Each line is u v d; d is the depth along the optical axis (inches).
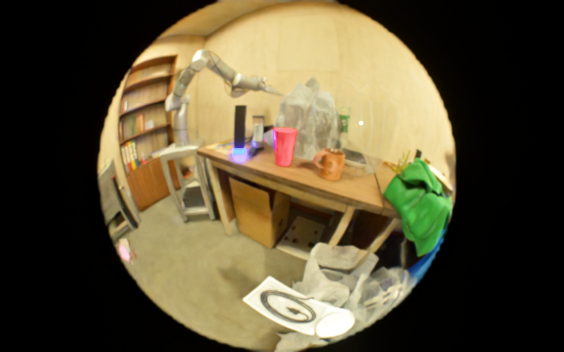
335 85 30.10
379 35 10.53
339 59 25.23
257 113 46.65
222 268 27.41
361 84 25.82
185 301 13.04
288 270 29.17
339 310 8.02
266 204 28.21
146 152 42.07
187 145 33.52
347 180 17.45
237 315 14.75
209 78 51.51
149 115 37.38
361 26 12.26
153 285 10.63
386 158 29.89
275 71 36.58
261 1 13.87
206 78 52.52
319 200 17.62
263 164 20.91
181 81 19.86
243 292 21.74
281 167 20.23
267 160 22.43
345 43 20.89
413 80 13.14
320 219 47.82
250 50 36.07
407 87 16.51
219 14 18.86
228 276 25.47
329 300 12.63
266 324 13.24
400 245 28.01
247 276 26.54
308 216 49.46
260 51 34.82
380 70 19.90
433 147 16.72
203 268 25.65
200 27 25.44
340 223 17.05
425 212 6.39
